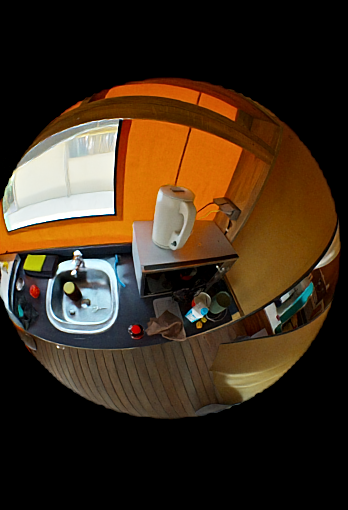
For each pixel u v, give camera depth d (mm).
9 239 484
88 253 789
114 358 1010
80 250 750
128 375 906
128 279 753
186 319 652
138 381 861
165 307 678
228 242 718
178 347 1247
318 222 287
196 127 261
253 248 745
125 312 618
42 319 417
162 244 574
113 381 781
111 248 814
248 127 368
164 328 572
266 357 440
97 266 760
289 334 399
